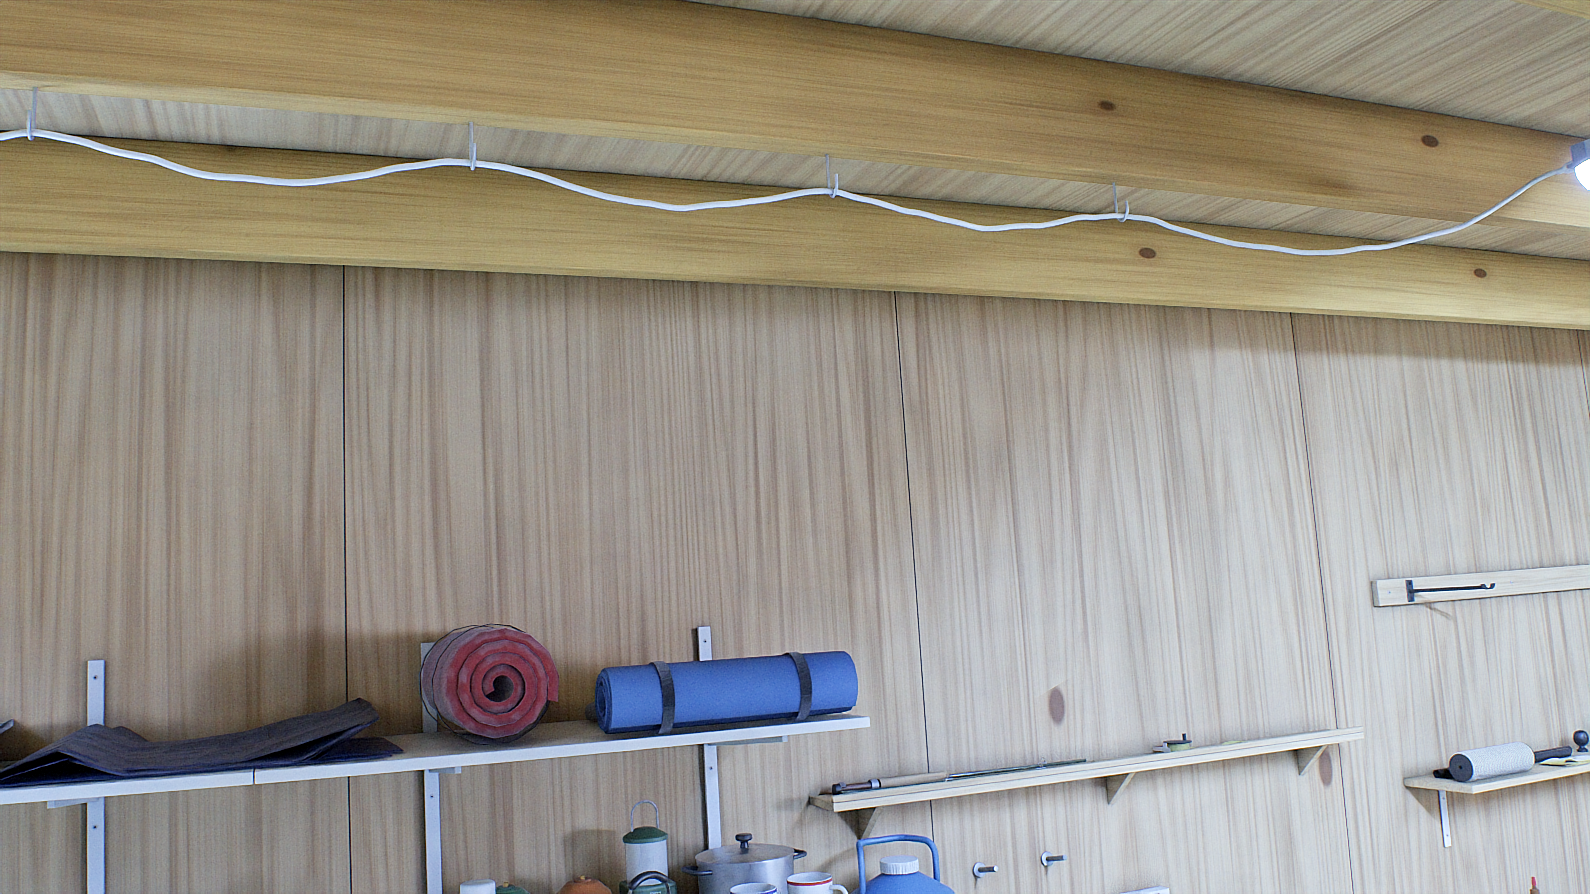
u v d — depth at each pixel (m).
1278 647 3.150
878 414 2.814
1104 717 2.918
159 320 2.272
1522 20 1.664
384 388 2.410
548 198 2.021
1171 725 2.987
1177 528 3.085
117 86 1.253
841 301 2.823
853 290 2.839
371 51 1.345
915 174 2.166
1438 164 1.976
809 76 1.551
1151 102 1.759
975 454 2.894
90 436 2.198
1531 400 3.672
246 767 1.814
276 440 2.319
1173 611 3.041
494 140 1.899
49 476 2.162
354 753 1.940
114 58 1.242
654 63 1.472
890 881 2.459
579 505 2.521
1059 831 2.825
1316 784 3.131
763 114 1.517
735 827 2.540
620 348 2.606
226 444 2.284
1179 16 1.614
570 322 2.574
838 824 2.626
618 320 2.614
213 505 2.260
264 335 2.340
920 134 1.600
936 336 2.904
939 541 2.823
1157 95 1.766
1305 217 2.545
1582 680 3.575
